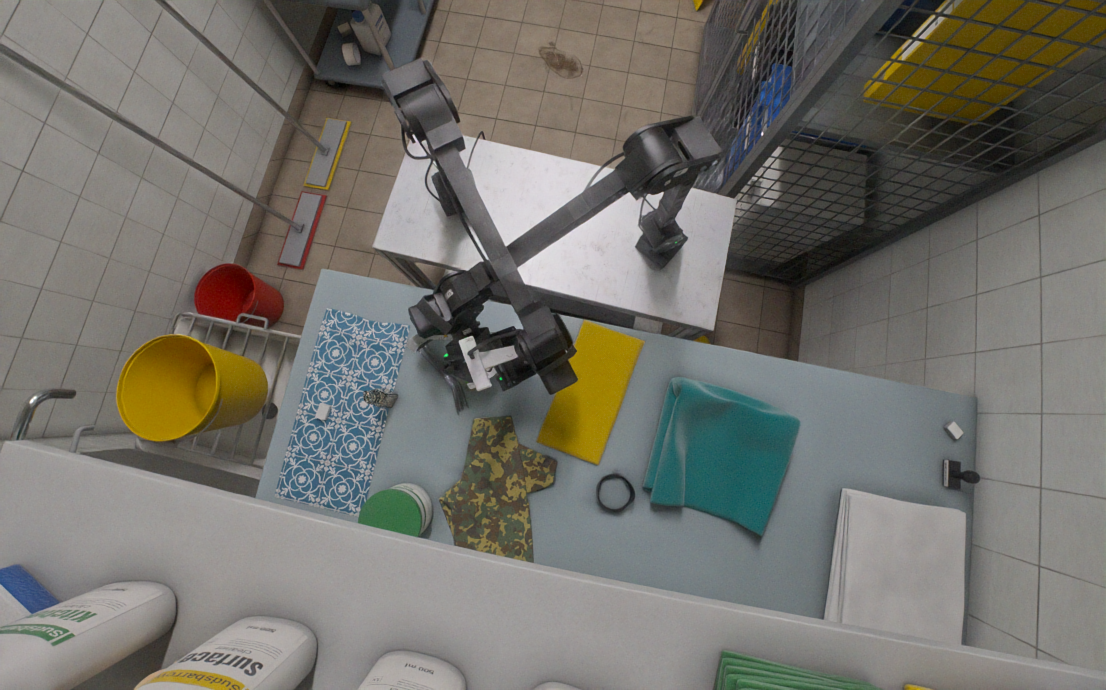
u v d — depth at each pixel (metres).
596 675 0.418
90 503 0.447
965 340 1.049
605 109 2.138
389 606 0.430
